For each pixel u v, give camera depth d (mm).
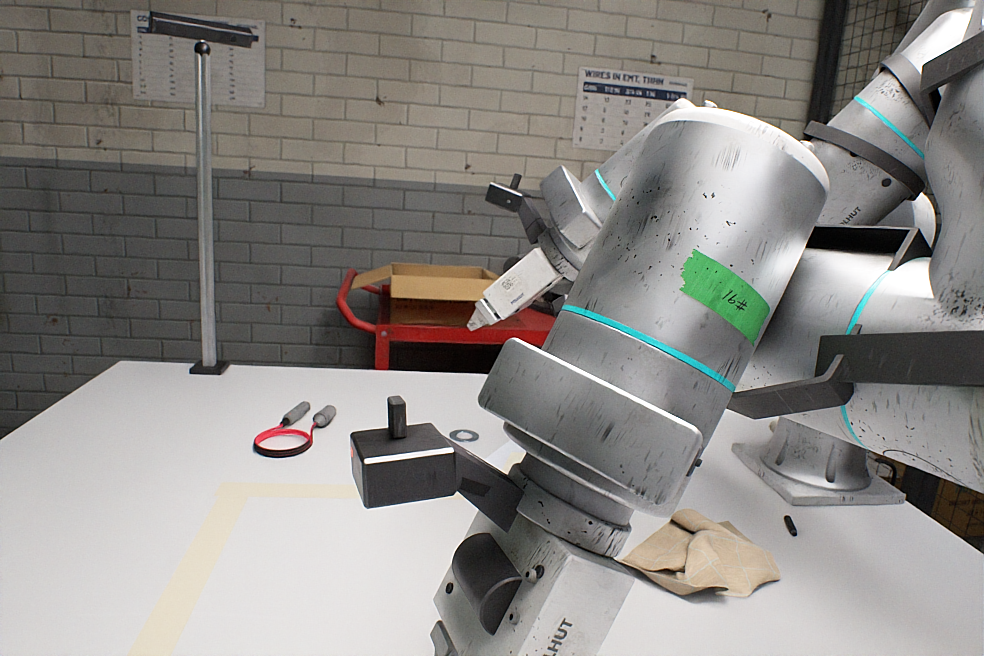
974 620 631
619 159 667
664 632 593
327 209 2212
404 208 2245
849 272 304
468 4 2108
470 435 1019
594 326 297
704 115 297
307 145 2153
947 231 267
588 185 685
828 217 582
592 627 287
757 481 927
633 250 297
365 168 2195
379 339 1648
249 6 2025
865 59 2322
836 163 570
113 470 813
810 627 611
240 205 2172
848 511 852
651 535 759
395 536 720
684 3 2194
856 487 878
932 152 287
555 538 294
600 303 299
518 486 312
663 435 258
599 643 290
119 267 2169
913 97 525
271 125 2122
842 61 2313
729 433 1108
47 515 698
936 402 247
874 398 274
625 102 2249
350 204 2218
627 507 308
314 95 2117
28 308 2161
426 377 1290
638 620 607
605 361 289
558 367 279
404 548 698
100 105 2037
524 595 292
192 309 2236
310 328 2306
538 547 300
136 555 643
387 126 2171
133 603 573
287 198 2186
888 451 286
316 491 805
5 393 2220
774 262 291
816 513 841
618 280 297
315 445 938
